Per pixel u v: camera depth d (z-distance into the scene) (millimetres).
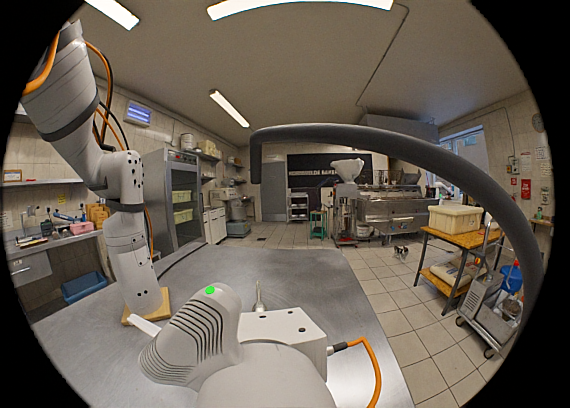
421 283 1204
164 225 1619
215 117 2859
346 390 91
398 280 1412
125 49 602
